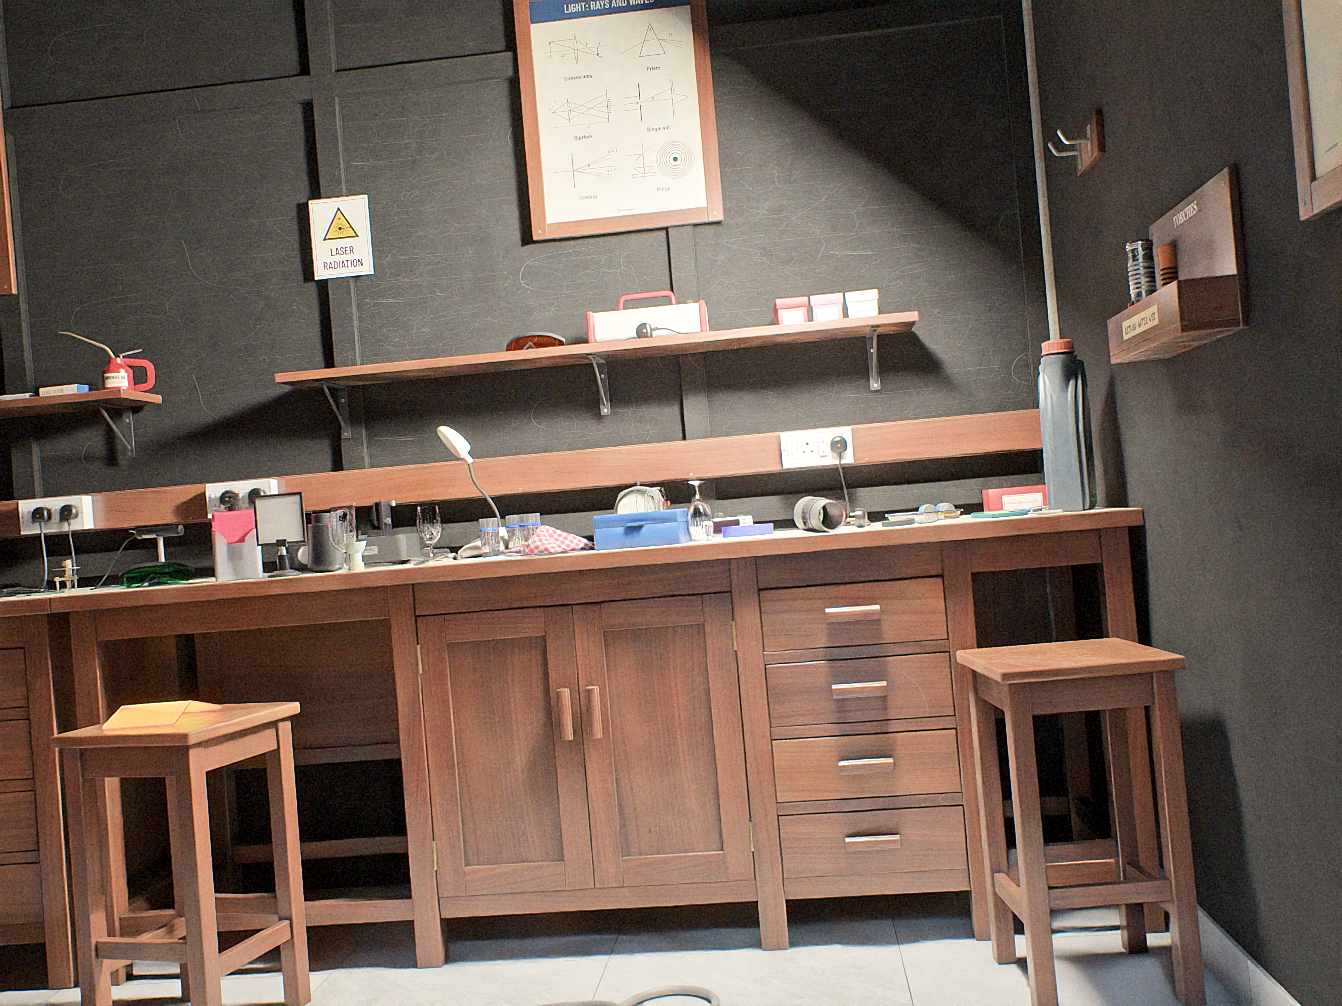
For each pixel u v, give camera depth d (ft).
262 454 10.914
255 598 8.716
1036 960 6.950
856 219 10.424
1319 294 5.216
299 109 10.899
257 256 10.928
